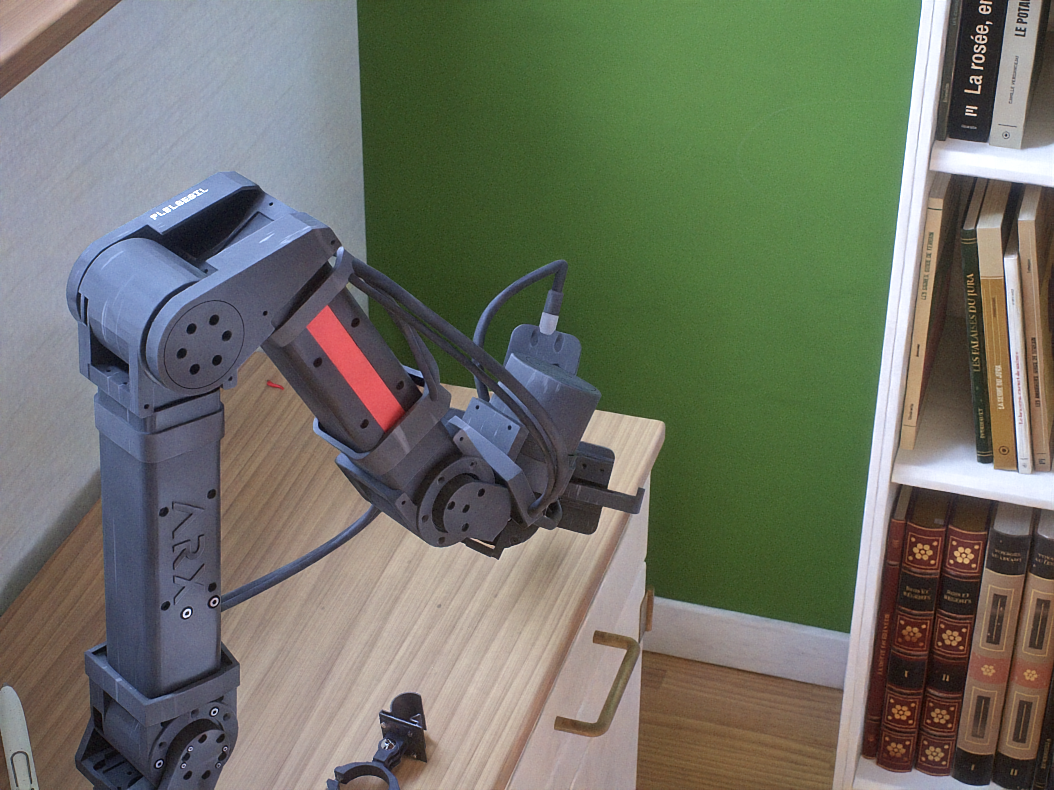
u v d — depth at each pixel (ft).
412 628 4.775
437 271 6.956
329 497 5.201
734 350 6.775
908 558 5.990
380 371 3.870
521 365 4.277
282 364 3.830
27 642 4.723
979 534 5.898
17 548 4.970
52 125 4.793
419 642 4.734
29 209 4.755
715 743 7.084
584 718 5.245
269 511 5.149
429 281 6.986
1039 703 6.148
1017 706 6.169
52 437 5.048
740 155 6.412
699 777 6.945
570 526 4.750
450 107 6.623
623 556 5.331
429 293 7.010
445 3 6.441
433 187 6.793
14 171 4.661
